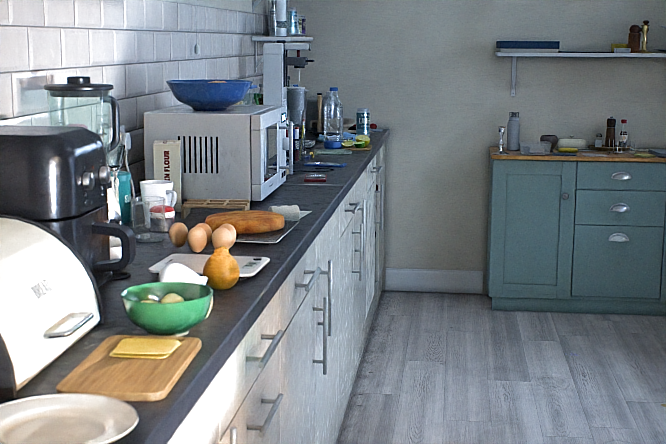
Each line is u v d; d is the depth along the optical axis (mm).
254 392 2037
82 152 1852
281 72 4586
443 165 5718
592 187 5250
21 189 1774
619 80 5533
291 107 5003
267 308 2157
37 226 1735
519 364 4544
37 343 1486
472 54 5599
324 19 5658
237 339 1761
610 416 3920
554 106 5595
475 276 5790
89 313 1612
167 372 1470
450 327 5125
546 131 5622
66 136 1838
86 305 1694
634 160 5184
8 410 1303
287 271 2280
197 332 1715
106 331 1718
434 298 5700
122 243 1893
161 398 1393
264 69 4593
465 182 5720
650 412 3965
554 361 4590
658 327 5148
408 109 5688
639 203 5237
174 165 2884
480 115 5649
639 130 5565
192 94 3034
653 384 4290
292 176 3687
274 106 3384
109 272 2002
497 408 3998
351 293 3976
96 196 1916
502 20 5550
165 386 1410
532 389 4219
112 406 1318
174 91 3074
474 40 5585
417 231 5797
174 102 3616
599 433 3749
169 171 2885
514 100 5614
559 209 5296
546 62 5561
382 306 5522
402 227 5803
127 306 1665
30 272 1567
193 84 3010
